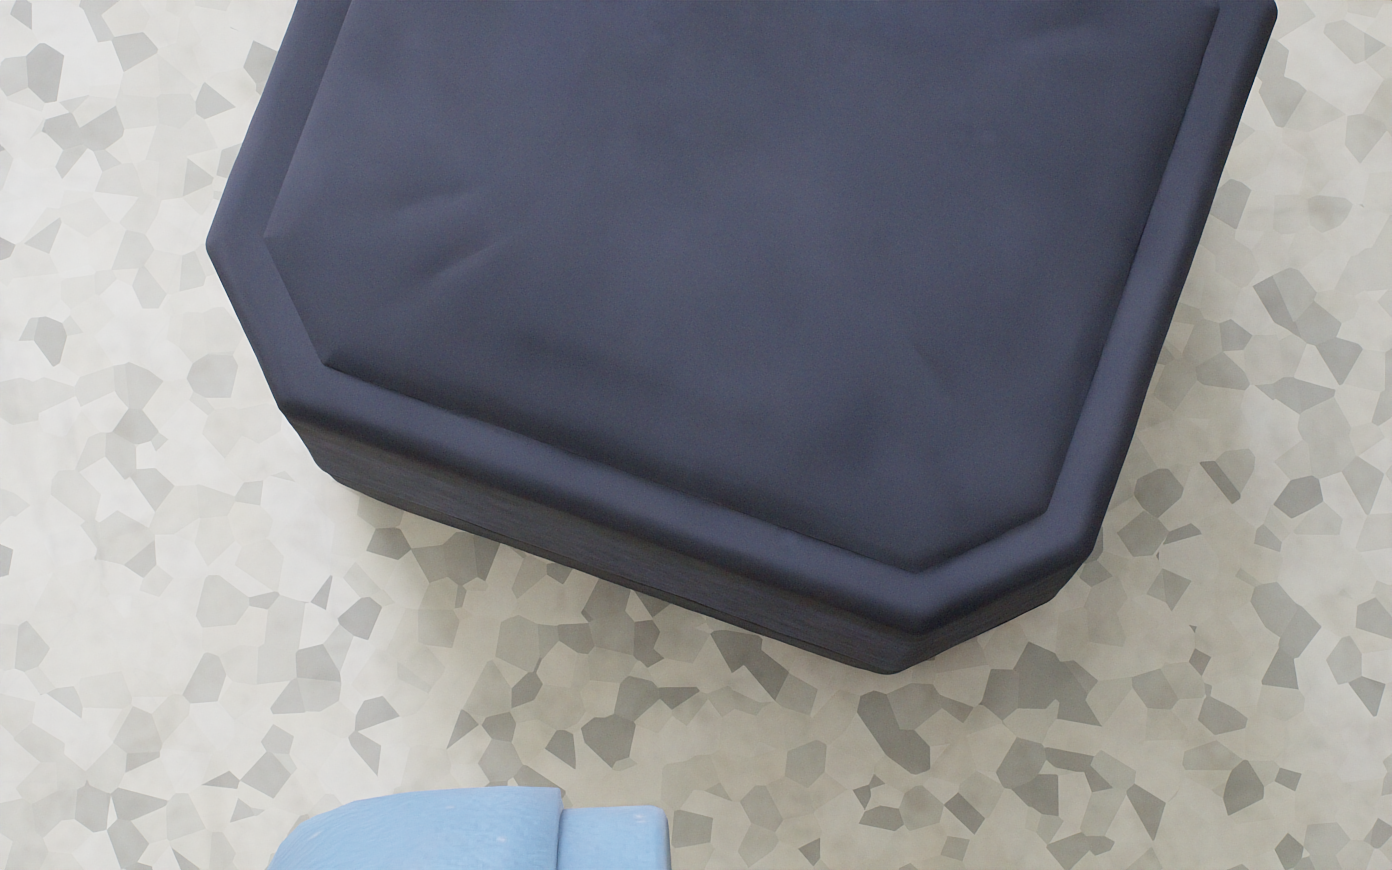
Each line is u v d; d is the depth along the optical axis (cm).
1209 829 23.5
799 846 23.5
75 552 23.7
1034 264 19.8
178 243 24.0
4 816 23.5
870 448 19.7
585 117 19.8
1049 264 19.8
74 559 23.7
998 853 23.5
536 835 10.3
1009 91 19.9
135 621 23.7
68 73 24.2
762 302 19.7
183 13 24.2
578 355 19.7
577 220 19.7
